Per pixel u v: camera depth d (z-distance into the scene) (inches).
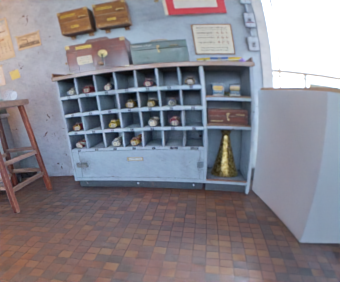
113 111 60.63
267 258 36.59
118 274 40.43
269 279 32.55
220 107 58.80
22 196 81.51
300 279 30.82
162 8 45.86
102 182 77.27
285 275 32.36
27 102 65.16
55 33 61.60
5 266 47.64
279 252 37.16
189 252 42.11
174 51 45.84
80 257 46.32
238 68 44.55
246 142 55.65
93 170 74.25
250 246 40.25
